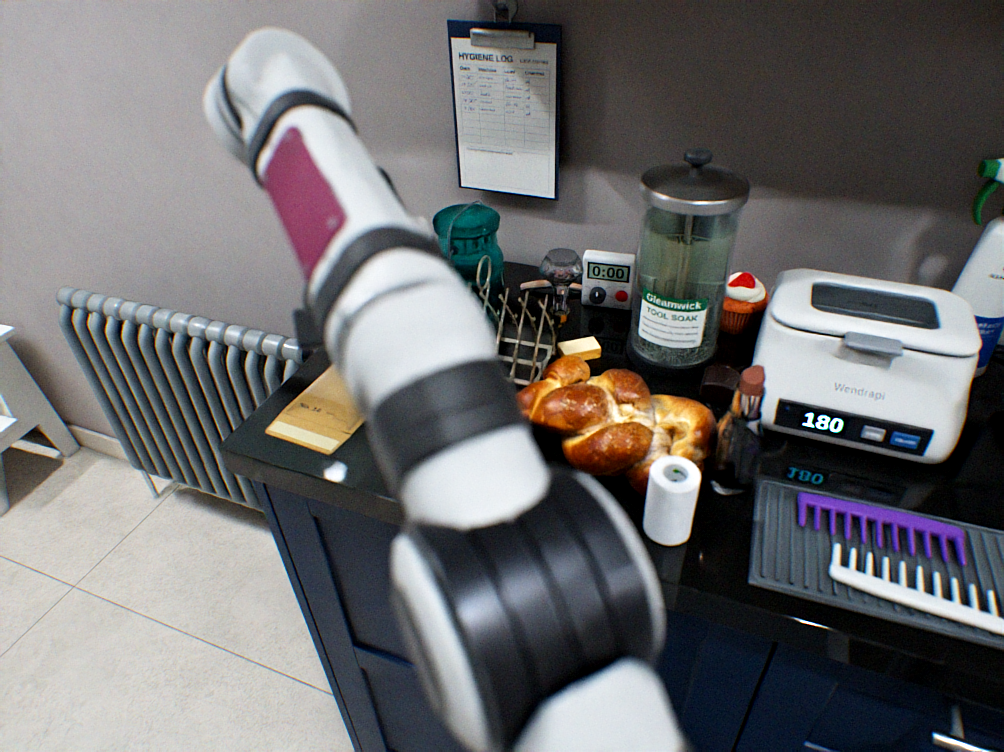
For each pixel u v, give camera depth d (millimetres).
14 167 1415
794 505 649
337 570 860
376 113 1023
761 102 819
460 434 199
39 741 1349
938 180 797
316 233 258
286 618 1561
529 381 778
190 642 1516
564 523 190
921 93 753
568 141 938
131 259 1448
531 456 208
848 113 791
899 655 537
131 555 1714
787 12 756
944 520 631
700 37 803
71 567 1688
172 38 1080
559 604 178
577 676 179
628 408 692
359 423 765
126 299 1540
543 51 857
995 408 765
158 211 1329
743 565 603
